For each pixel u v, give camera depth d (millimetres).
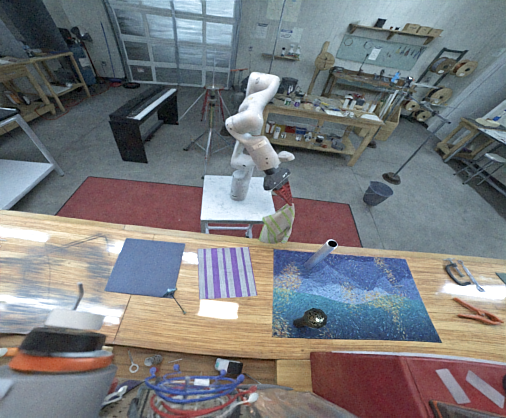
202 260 959
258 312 824
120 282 839
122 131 2341
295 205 2500
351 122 2609
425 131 4886
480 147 3661
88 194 2287
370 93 4929
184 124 3595
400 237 2336
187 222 2176
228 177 1399
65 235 957
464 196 3086
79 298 218
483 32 3848
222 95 4796
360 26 3846
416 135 4597
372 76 4568
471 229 2565
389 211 2621
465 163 3922
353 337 779
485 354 778
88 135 3129
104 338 215
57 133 3104
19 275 801
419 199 2878
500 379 365
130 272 875
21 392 159
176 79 4955
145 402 344
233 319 796
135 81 5005
